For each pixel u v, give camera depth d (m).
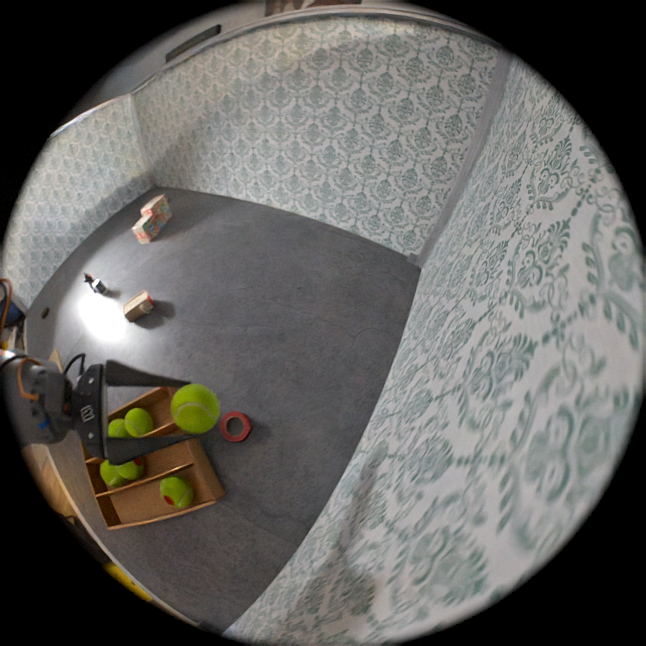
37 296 0.433
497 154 0.196
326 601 0.073
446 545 0.056
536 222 0.100
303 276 0.590
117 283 0.526
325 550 0.164
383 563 0.080
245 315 0.506
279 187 0.702
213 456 0.327
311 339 0.487
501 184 0.177
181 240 0.655
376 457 0.245
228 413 0.362
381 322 0.530
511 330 0.111
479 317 0.168
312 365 0.454
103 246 0.642
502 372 0.105
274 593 0.140
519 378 0.086
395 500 0.136
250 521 0.266
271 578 0.192
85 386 0.135
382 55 0.210
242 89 0.388
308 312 0.526
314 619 0.053
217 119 0.511
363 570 0.087
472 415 0.116
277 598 0.120
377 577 0.070
